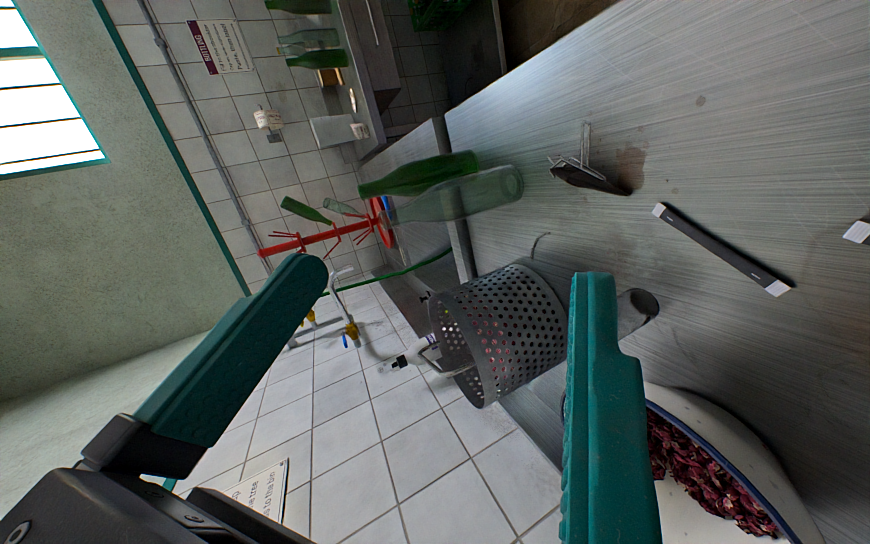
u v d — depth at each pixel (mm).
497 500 480
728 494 279
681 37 219
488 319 414
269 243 1591
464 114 520
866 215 171
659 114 249
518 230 492
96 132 1238
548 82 338
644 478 51
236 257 1541
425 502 502
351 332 926
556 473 498
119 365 1386
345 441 662
